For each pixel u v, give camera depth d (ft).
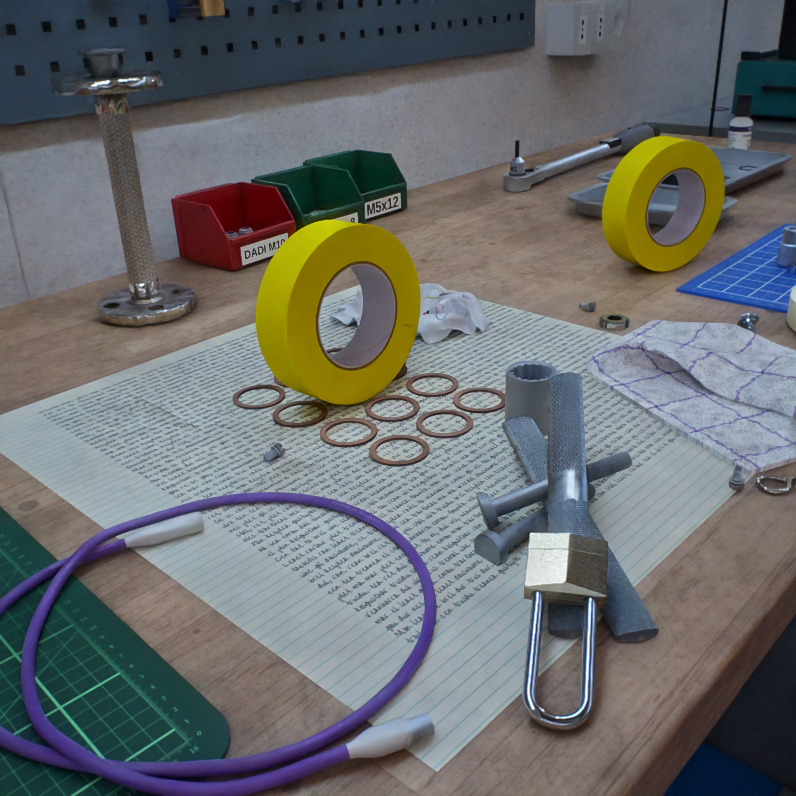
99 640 1.431
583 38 4.979
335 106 3.971
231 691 1.329
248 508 1.788
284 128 3.790
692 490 1.776
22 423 2.188
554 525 1.558
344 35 3.897
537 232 3.573
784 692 4.348
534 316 2.706
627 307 2.745
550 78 5.145
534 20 4.803
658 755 1.201
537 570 1.417
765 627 1.462
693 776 4.640
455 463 1.916
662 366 2.279
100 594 1.556
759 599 1.466
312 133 3.914
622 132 4.914
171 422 2.156
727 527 1.657
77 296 3.084
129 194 2.706
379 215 3.886
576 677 1.324
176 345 2.621
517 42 4.745
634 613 1.413
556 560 1.424
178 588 1.562
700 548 1.601
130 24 3.095
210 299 2.991
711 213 3.043
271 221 3.505
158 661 1.381
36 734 1.255
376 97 4.145
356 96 4.049
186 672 1.370
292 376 2.046
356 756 1.183
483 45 4.543
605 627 1.421
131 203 2.719
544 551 1.444
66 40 2.944
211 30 3.341
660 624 1.422
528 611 1.463
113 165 2.665
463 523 1.705
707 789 4.564
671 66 6.188
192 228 3.310
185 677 1.360
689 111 6.263
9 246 3.041
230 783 1.150
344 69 3.887
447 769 1.181
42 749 1.203
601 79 5.558
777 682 4.355
